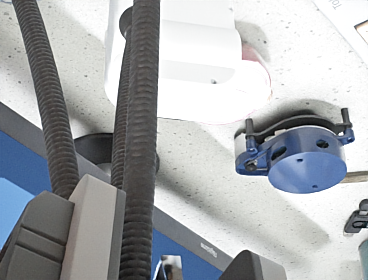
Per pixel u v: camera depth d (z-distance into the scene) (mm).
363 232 871
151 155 137
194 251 596
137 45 150
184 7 484
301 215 834
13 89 641
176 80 448
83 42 595
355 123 693
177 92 451
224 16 488
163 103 458
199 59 459
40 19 179
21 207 449
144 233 128
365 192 796
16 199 447
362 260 880
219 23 483
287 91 652
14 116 466
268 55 612
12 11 565
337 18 561
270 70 628
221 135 704
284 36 594
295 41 599
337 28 571
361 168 757
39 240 103
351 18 561
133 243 127
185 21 477
